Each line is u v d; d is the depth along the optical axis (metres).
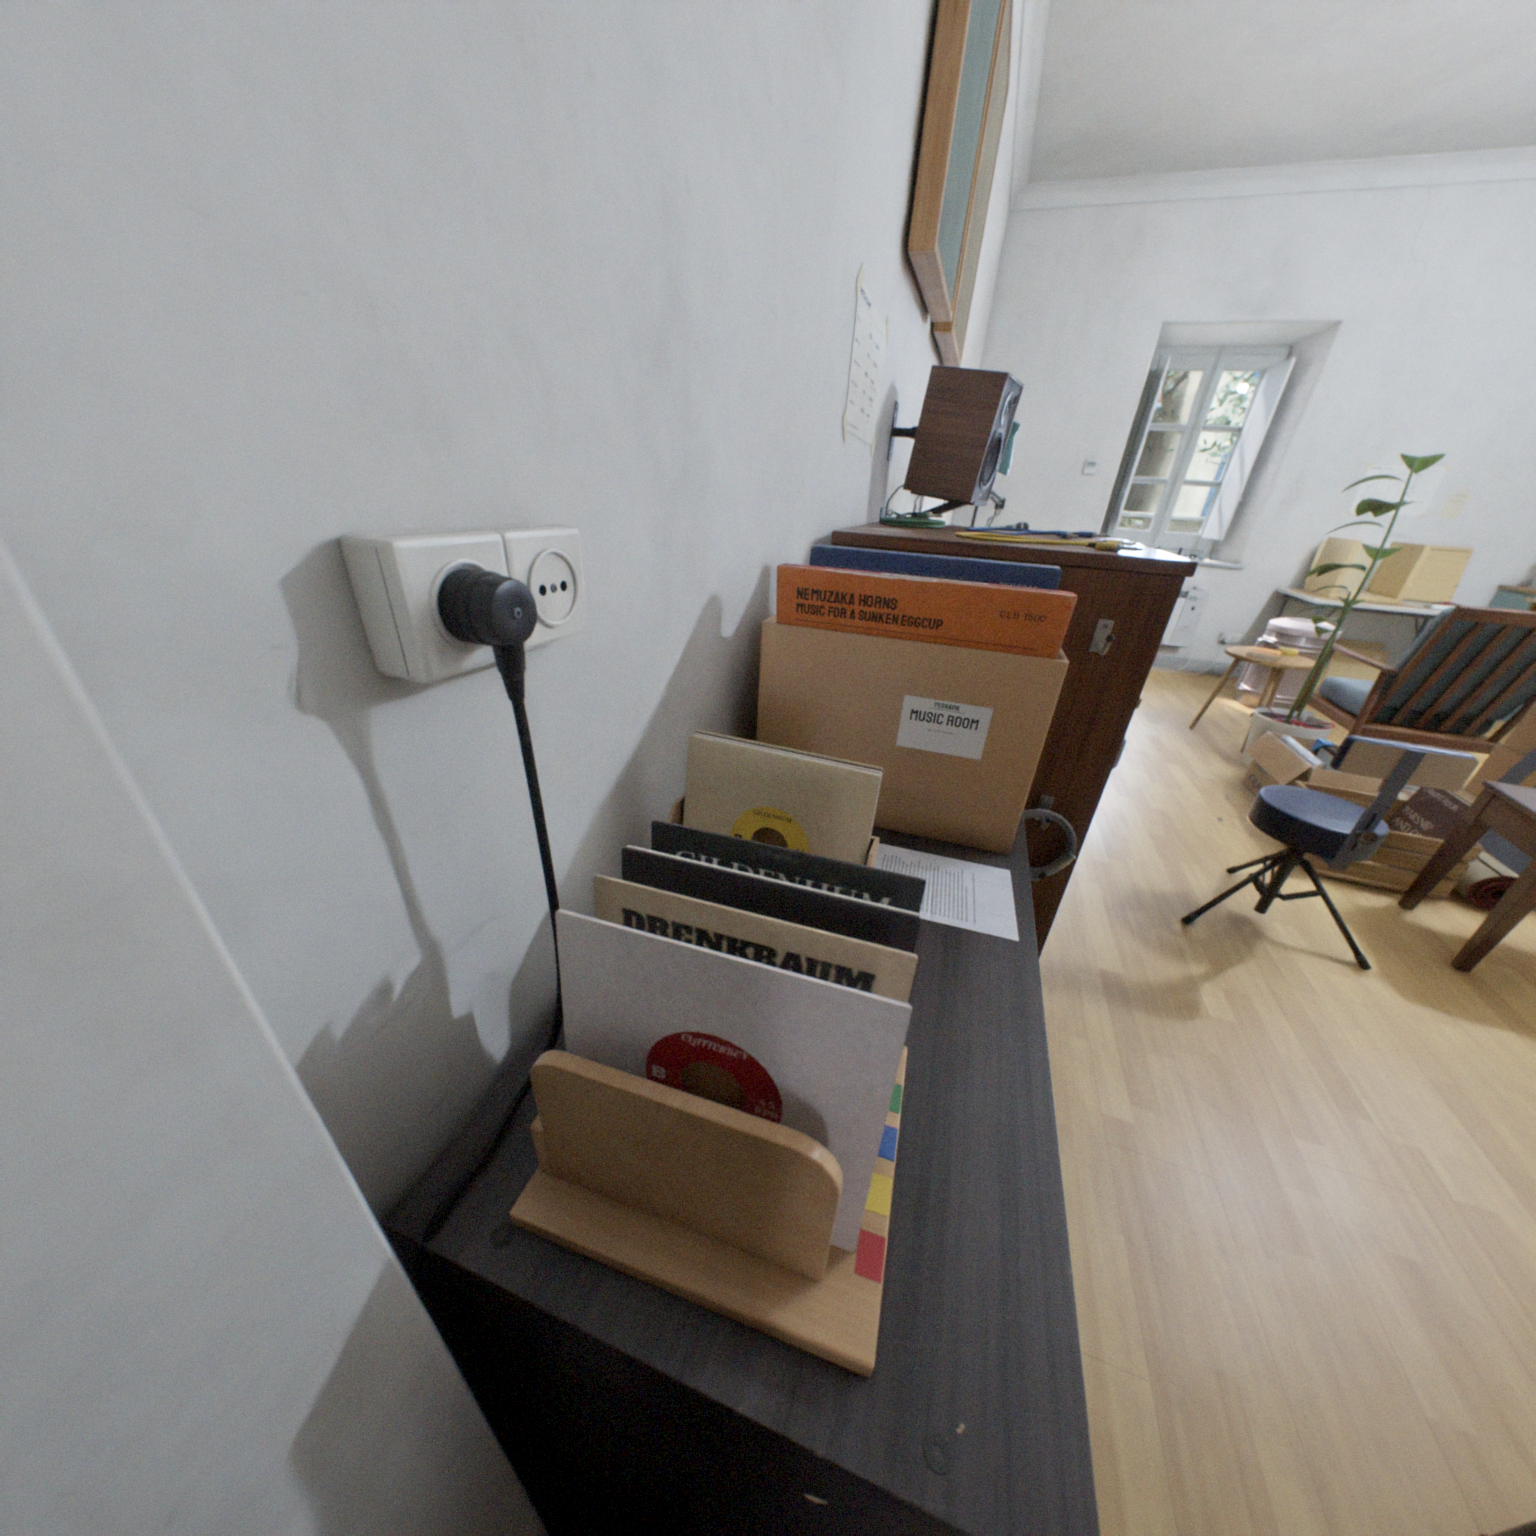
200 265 0.192
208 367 0.199
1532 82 2.576
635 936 0.279
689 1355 0.287
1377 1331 0.913
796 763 0.496
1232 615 4.377
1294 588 4.185
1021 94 2.757
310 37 0.207
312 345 0.227
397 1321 0.232
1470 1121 1.247
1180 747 3.118
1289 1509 0.744
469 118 0.268
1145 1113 1.219
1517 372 3.405
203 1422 0.164
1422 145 3.050
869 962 0.284
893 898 0.342
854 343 0.951
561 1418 0.396
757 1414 0.270
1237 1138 1.182
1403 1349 0.895
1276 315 3.621
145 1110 0.135
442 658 0.275
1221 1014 1.472
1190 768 2.871
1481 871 1.931
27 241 0.158
